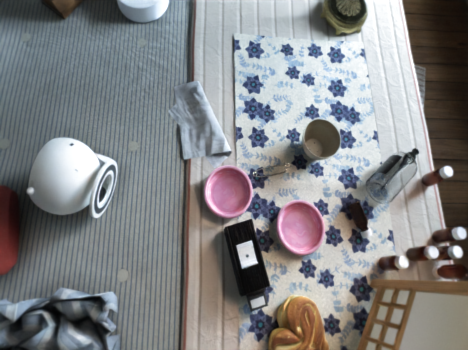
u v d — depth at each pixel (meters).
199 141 0.848
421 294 0.603
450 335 0.498
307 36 0.978
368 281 0.781
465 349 0.462
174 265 0.763
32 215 0.769
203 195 0.811
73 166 0.663
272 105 0.898
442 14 1.775
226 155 0.846
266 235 0.793
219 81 0.909
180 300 0.742
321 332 0.700
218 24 0.964
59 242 0.757
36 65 0.884
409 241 0.821
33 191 0.648
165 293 0.744
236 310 0.742
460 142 1.553
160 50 0.929
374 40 0.994
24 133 0.826
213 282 0.754
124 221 0.781
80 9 0.944
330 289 0.769
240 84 0.909
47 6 0.931
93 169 0.702
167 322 0.727
